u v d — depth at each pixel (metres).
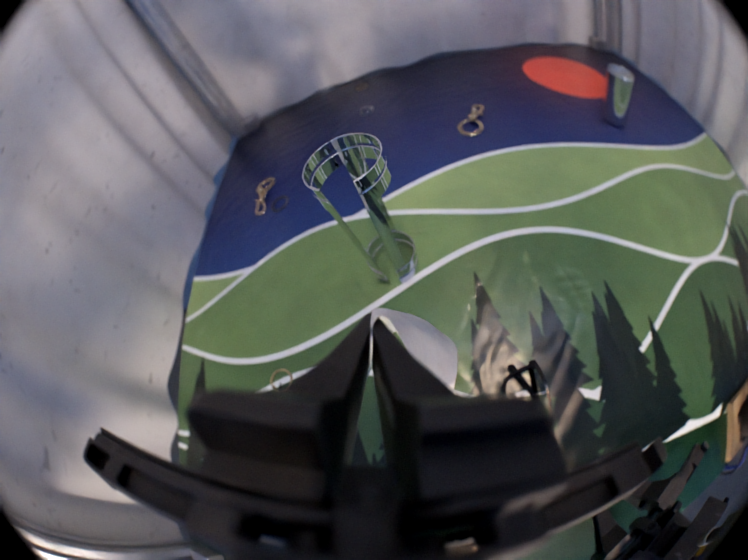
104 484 0.168
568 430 0.203
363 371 0.100
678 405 0.150
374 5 0.474
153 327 0.373
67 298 0.227
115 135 0.316
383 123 0.507
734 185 0.177
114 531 0.129
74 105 0.212
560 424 0.209
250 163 0.605
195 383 0.367
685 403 0.145
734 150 0.161
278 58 0.572
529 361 0.244
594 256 0.270
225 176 0.623
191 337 0.413
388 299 0.334
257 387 0.333
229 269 0.452
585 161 0.329
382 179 0.211
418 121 0.478
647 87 0.353
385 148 0.466
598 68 0.426
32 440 0.088
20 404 0.095
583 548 0.121
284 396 0.053
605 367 0.215
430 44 0.592
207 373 0.368
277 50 0.553
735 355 0.114
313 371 0.079
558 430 0.207
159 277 0.422
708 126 0.224
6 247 0.119
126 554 0.098
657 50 0.275
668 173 0.264
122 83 0.316
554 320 0.259
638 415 0.174
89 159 0.275
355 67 0.637
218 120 0.673
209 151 0.613
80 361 0.227
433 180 0.398
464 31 0.542
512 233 0.321
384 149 0.466
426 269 0.337
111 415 0.236
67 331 0.221
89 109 0.246
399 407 0.065
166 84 0.442
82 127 0.245
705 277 0.185
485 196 0.357
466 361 0.273
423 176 0.408
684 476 0.069
